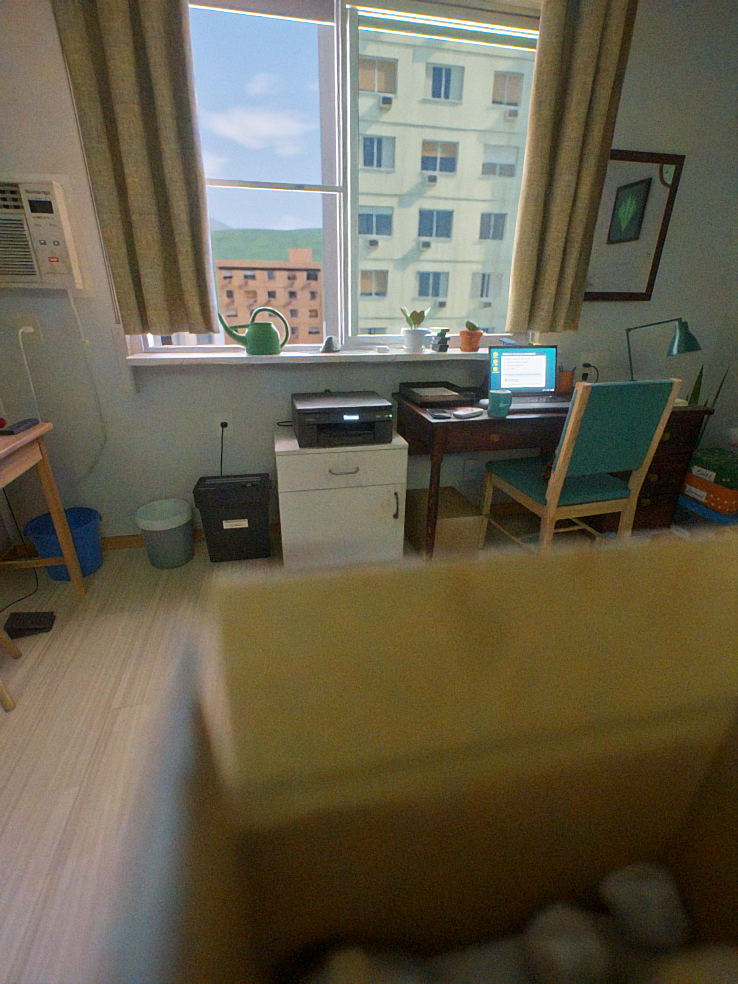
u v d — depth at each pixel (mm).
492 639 253
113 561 2143
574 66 1611
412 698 252
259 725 237
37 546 1907
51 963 846
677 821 349
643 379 2505
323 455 1798
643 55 1884
